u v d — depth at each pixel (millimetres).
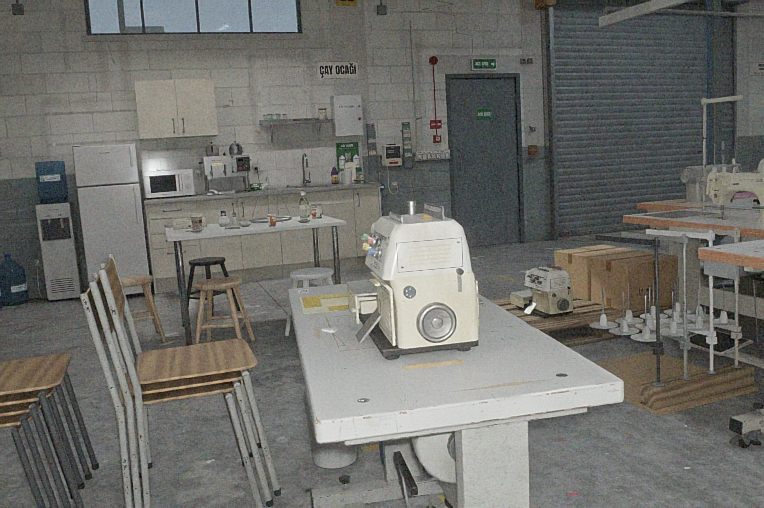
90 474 2354
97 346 1925
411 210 1501
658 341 2811
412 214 1502
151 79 6507
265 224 4628
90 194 5872
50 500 1931
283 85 6956
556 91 8029
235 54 6749
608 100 8295
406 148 7476
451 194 7754
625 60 8333
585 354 3668
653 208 4333
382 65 7294
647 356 3505
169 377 2041
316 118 7111
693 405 2833
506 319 1601
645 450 2465
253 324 4831
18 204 6237
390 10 7243
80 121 6334
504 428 1153
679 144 8750
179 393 2082
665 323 3103
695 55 8704
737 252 2325
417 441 1333
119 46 6368
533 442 2605
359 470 2461
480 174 7878
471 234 7935
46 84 6191
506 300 4488
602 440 2578
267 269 6639
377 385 1191
